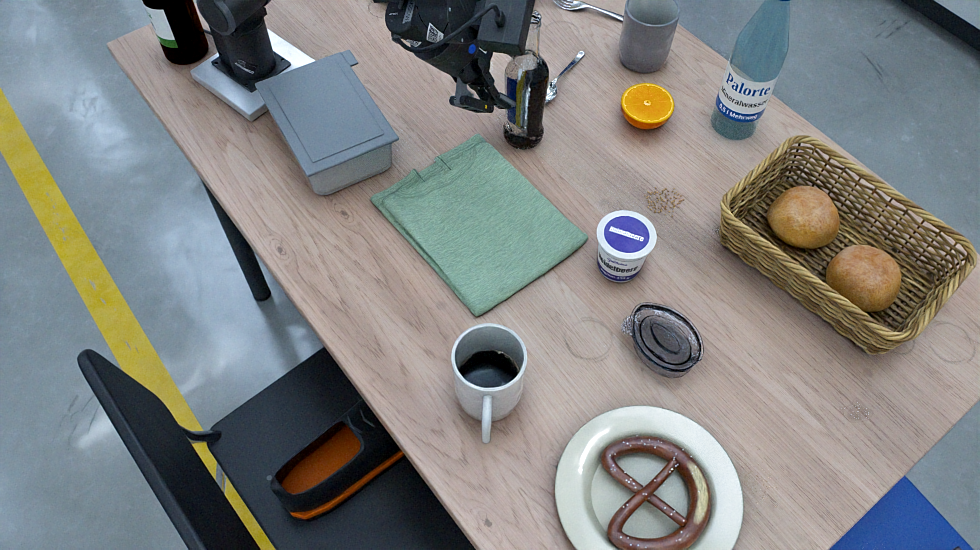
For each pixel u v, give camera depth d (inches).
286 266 40.07
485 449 34.96
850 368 37.16
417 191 42.26
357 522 44.47
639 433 34.84
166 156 82.18
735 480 33.50
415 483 45.71
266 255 40.42
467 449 34.96
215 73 46.51
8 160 81.84
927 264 39.73
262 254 40.46
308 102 42.59
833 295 35.94
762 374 36.98
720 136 44.98
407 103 46.20
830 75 89.26
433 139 44.70
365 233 41.19
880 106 86.72
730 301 39.11
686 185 43.04
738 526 32.44
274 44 47.87
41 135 83.75
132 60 48.12
